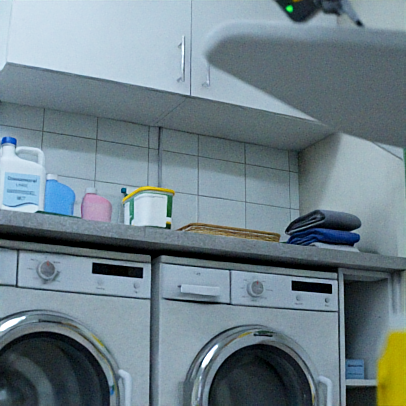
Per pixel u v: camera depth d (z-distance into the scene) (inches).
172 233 88.68
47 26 101.06
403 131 52.52
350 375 103.59
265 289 94.56
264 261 97.18
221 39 40.81
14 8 99.51
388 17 112.11
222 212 121.69
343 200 117.62
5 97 108.24
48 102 110.23
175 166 119.88
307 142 125.62
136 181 116.47
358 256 99.43
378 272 103.32
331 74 44.21
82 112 113.92
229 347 88.80
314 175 125.33
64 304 84.27
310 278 97.79
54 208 103.42
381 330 103.55
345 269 101.02
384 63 42.65
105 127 116.18
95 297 86.01
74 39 102.39
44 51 100.10
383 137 53.69
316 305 97.26
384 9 113.14
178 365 87.63
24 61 98.56
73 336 82.19
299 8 46.49
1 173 92.72
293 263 98.35
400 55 41.63
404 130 52.34
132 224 90.92
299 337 95.35
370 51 41.31
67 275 85.00
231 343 89.04
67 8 102.94
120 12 106.39
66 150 112.65
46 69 99.99
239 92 112.00
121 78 104.18
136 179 116.55
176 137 121.08
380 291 104.82
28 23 99.94
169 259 90.00
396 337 27.81
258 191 125.42
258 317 93.47
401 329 27.85
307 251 96.13
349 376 103.49
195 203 119.97
